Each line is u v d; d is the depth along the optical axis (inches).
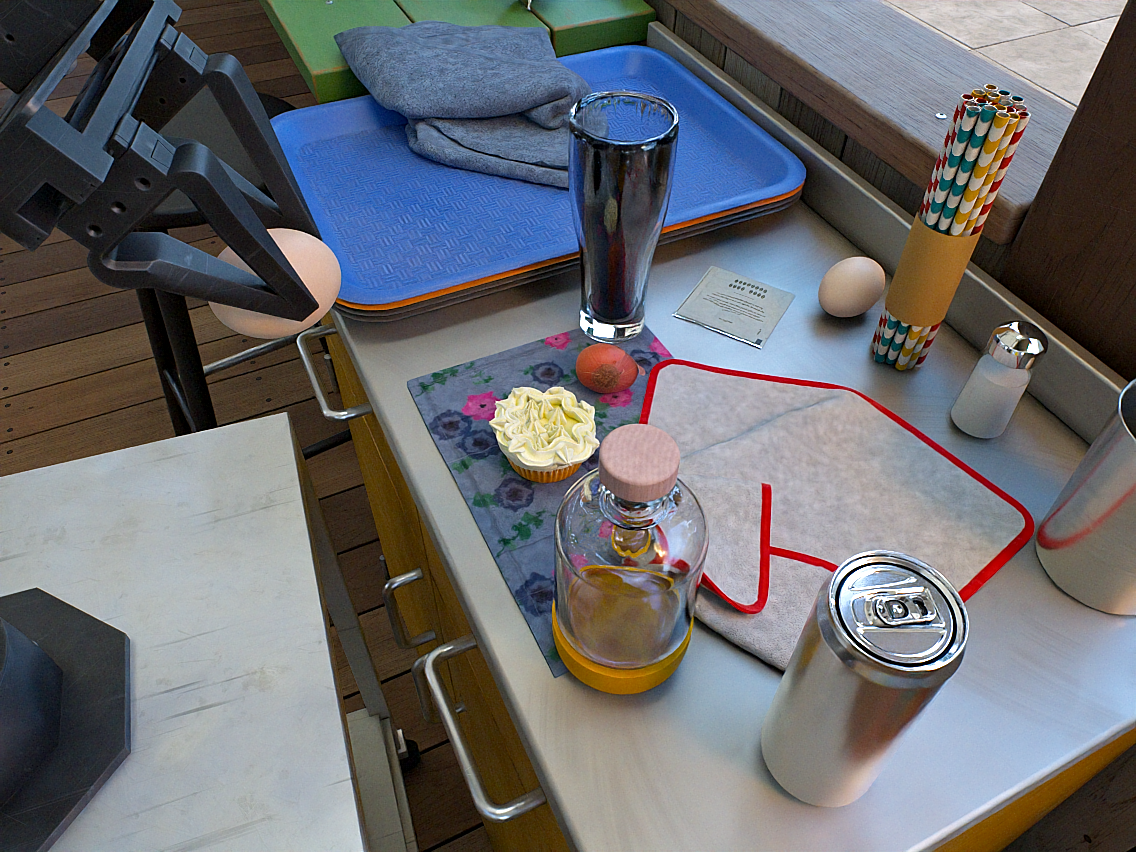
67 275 83.38
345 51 32.18
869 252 28.30
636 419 23.08
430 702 32.17
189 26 122.92
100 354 75.87
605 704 17.68
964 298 25.20
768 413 23.34
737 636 18.42
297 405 72.09
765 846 15.86
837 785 15.23
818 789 15.53
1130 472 16.98
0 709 19.24
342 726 21.94
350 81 33.40
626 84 34.97
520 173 29.54
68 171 9.11
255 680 22.72
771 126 30.92
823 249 28.74
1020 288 24.66
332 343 36.75
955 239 21.24
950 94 28.11
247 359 62.06
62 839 19.95
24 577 24.73
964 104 19.52
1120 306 22.02
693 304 26.50
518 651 18.46
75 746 21.08
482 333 25.49
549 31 35.75
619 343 25.16
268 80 112.30
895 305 23.39
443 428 22.72
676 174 30.33
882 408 23.55
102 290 81.93
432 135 30.30
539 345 25.03
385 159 30.63
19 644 20.47
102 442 68.86
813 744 14.58
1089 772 24.98
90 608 24.08
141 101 12.73
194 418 49.72
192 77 12.63
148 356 75.82
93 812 20.37
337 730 21.84
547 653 18.33
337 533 63.27
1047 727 17.53
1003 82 28.78
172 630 23.67
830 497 21.40
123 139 10.01
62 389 72.83
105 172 9.39
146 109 12.82
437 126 30.65
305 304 12.86
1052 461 22.48
